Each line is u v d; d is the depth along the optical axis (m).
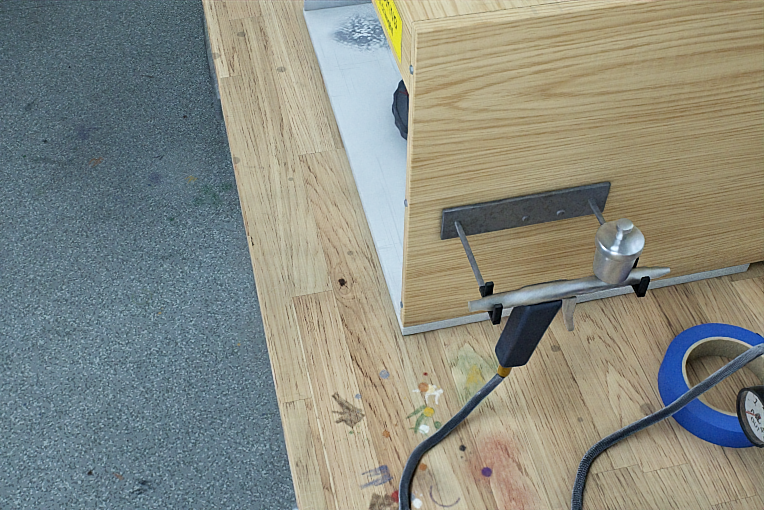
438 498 0.747
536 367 0.832
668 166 0.762
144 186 2.249
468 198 0.734
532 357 0.839
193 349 1.933
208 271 2.073
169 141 2.356
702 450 0.778
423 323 0.846
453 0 0.626
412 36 0.615
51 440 1.789
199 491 1.722
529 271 0.825
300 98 1.076
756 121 0.746
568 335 0.856
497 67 0.640
